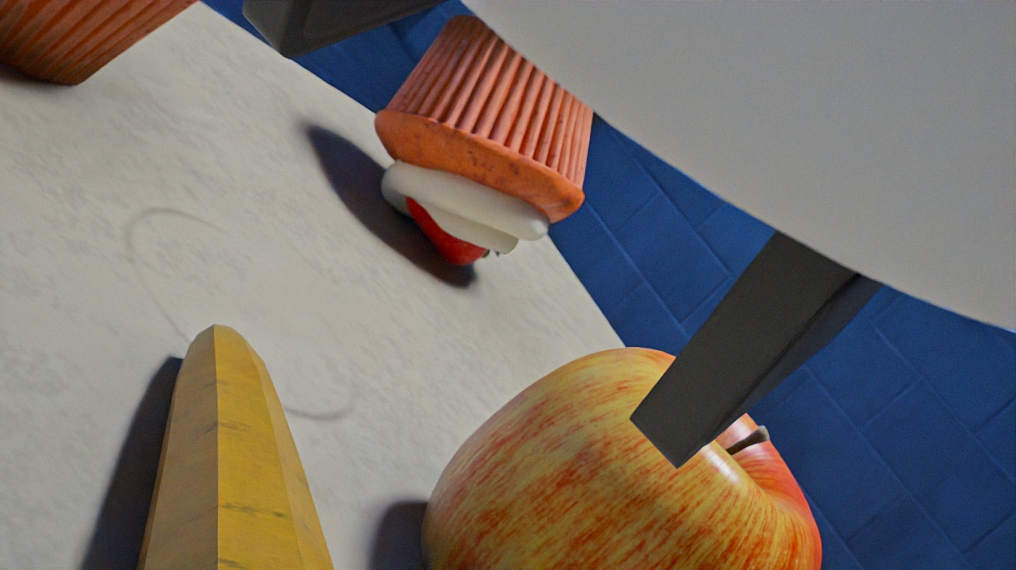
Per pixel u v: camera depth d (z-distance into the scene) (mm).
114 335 250
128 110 339
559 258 584
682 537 238
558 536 243
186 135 357
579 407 254
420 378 351
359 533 263
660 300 3794
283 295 325
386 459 298
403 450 309
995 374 3115
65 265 256
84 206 281
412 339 369
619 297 3884
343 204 413
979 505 3029
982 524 3010
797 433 3375
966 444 3098
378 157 486
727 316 68
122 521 209
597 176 4108
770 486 272
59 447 211
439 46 434
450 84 419
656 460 242
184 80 389
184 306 281
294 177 398
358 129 494
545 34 50
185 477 198
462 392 367
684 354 71
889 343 3313
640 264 3881
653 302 3801
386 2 90
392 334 360
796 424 3385
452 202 418
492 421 273
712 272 3714
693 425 73
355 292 363
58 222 267
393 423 316
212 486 191
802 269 64
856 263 52
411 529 282
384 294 379
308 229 373
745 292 67
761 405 3467
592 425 249
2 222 251
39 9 297
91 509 206
